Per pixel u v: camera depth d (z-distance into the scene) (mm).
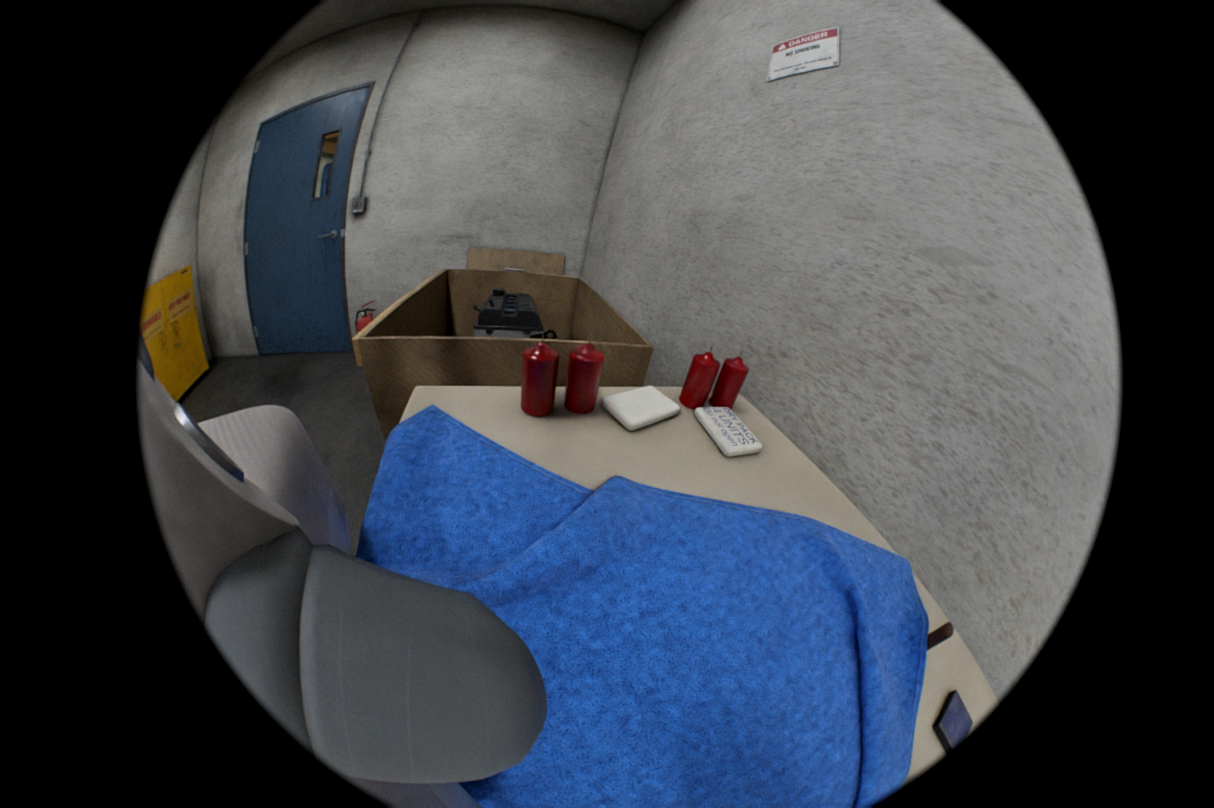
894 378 317
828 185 377
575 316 1476
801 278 480
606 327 1019
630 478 316
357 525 669
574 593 179
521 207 1653
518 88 1120
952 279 205
